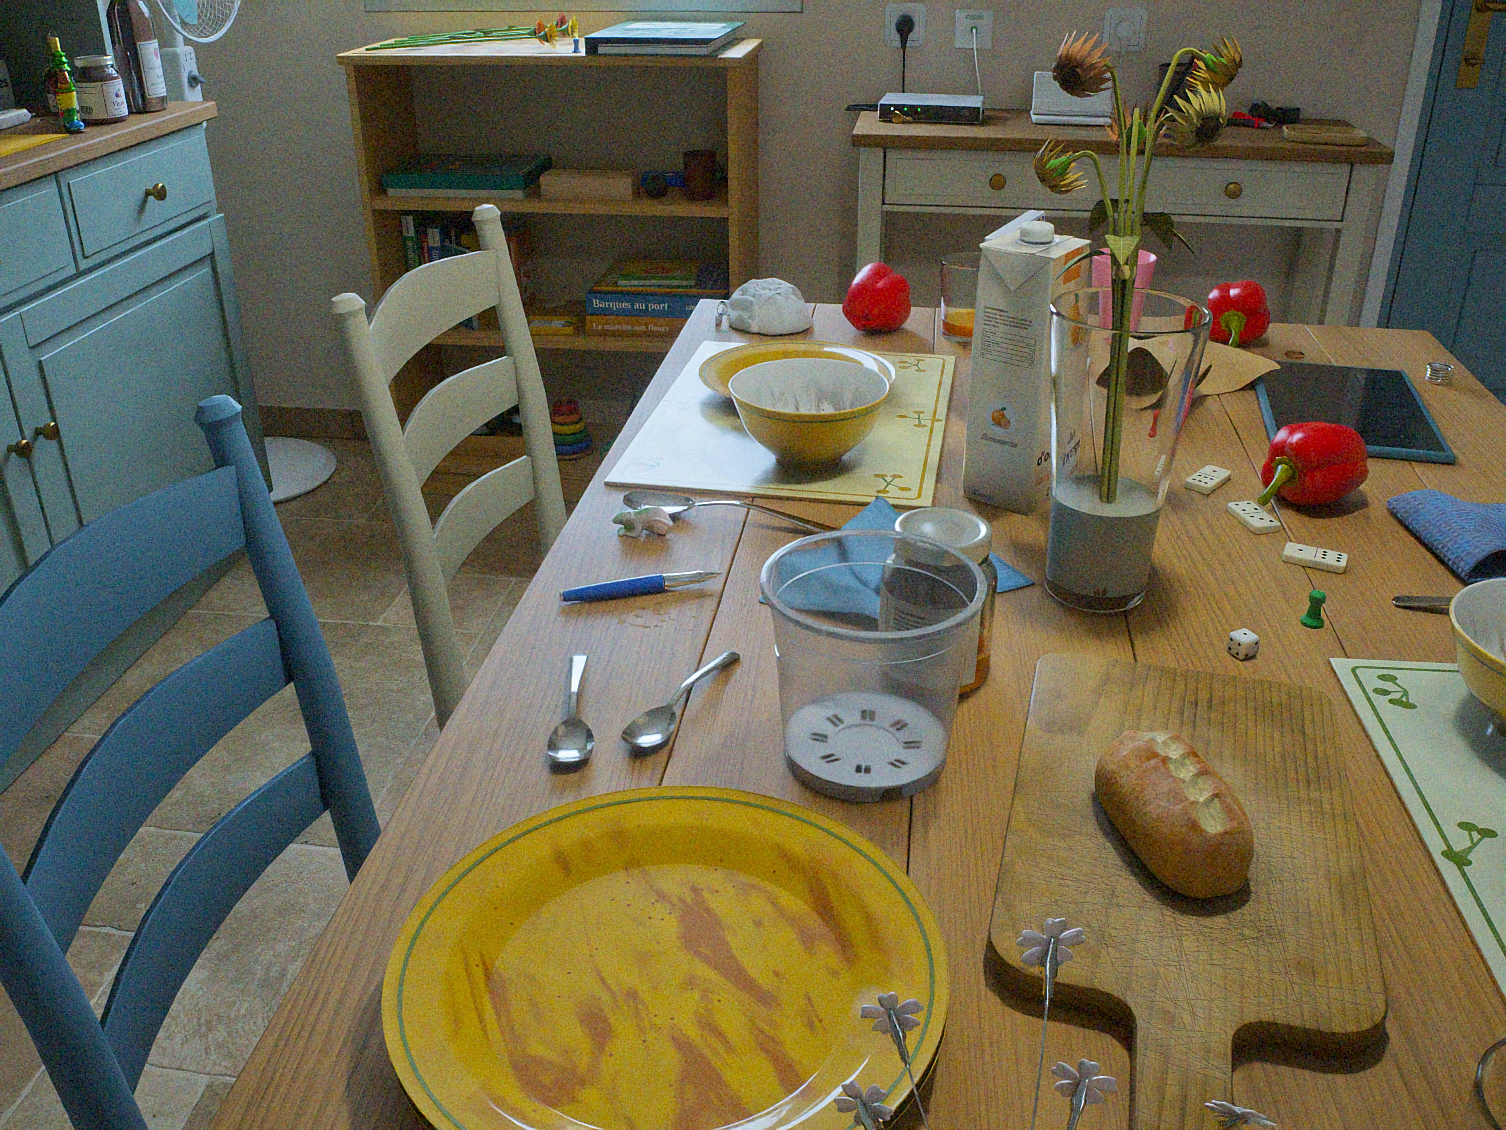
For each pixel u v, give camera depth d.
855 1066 0.566
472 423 1.447
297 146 2.940
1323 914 0.655
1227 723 0.806
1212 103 0.834
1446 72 2.541
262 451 2.696
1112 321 0.936
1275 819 0.723
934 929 0.632
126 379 2.214
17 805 1.966
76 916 0.760
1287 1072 0.589
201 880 0.905
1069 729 0.801
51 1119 1.457
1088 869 0.688
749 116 2.627
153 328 2.284
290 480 2.958
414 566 1.231
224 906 0.938
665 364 1.454
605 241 2.923
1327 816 0.724
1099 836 0.712
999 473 1.109
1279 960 0.628
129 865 1.846
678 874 0.692
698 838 0.706
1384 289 2.753
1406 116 2.579
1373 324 2.779
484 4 2.738
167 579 0.874
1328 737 0.791
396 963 0.612
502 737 0.827
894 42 2.657
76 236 2.054
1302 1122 0.565
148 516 0.848
